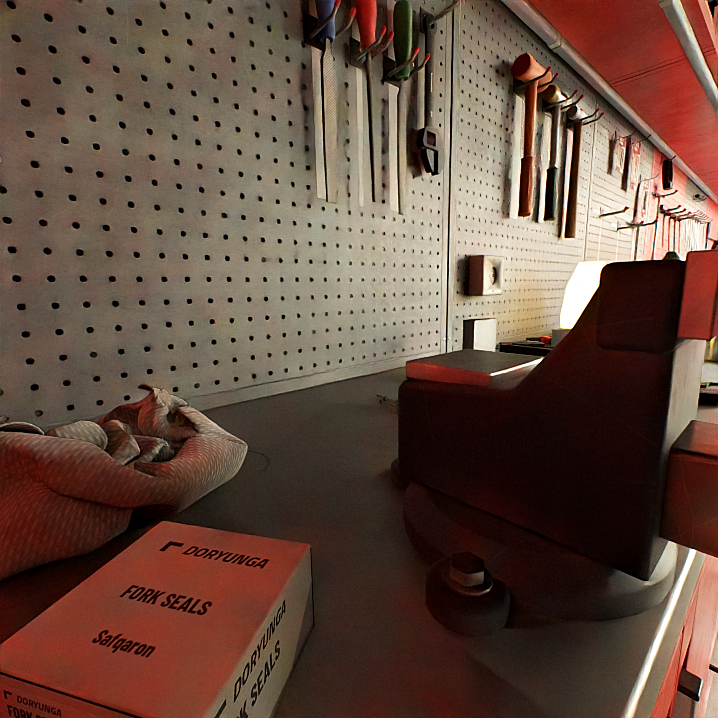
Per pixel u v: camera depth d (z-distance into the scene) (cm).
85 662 11.5
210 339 48.9
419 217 72.5
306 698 14.4
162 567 15.4
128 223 41.6
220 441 28.9
